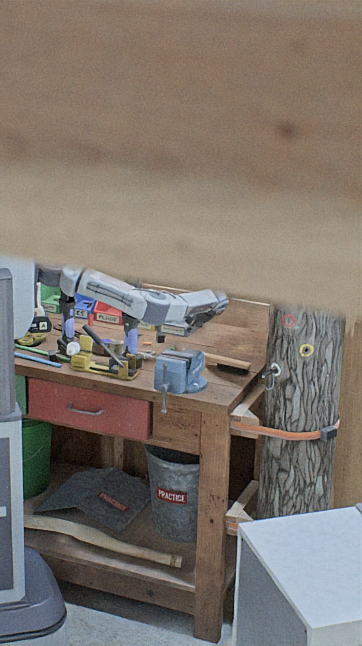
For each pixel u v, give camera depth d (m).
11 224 0.698
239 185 0.637
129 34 0.633
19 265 3.632
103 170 0.664
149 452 4.322
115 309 4.557
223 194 0.642
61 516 4.547
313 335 3.727
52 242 0.691
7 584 3.866
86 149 0.664
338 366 3.831
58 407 4.086
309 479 3.905
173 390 3.808
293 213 0.631
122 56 0.638
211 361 4.145
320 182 0.620
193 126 0.636
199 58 0.623
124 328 4.033
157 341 4.282
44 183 0.681
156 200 0.658
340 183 0.616
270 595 3.080
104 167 0.663
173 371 3.792
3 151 0.684
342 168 0.613
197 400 3.862
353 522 3.283
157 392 3.908
